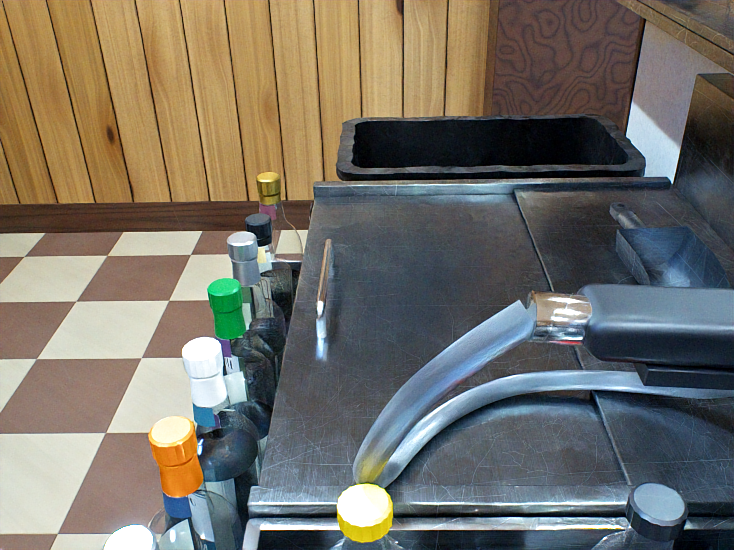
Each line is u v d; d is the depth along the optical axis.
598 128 1.339
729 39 0.644
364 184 1.086
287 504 0.553
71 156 2.525
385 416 0.384
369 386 0.698
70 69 2.365
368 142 1.385
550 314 0.337
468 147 1.388
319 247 0.949
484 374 0.710
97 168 2.548
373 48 2.314
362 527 0.421
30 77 2.381
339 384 0.702
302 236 2.610
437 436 0.636
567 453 0.615
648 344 0.331
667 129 1.235
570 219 0.985
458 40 2.296
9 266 2.464
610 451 0.616
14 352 2.030
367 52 2.321
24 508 1.538
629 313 0.333
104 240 2.617
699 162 0.999
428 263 0.905
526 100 2.200
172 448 0.542
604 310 0.335
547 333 0.339
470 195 1.082
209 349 0.643
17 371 1.954
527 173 1.140
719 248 0.905
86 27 2.294
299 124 2.451
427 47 2.309
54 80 2.385
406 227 0.994
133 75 2.372
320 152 2.503
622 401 0.659
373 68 2.347
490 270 0.887
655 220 0.977
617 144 1.234
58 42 2.320
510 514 0.554
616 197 1.044
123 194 2.599
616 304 0.339
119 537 0.466
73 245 2.589
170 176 2.559
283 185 2.570
